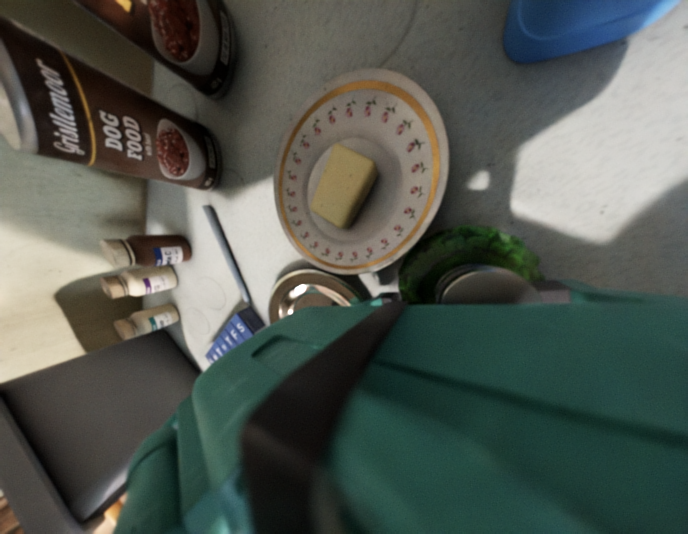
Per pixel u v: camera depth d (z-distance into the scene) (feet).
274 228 0.562
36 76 0.278
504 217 0.320
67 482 0.692
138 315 0.934
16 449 0.656
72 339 1.296
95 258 1.011
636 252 0.267
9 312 0.910
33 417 0.742
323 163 0.419
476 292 0.218
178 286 0.984
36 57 0.278
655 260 0.262
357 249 0.428
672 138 0.229
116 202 0.892
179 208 0.760
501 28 0.262
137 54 0.627
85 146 0.350
